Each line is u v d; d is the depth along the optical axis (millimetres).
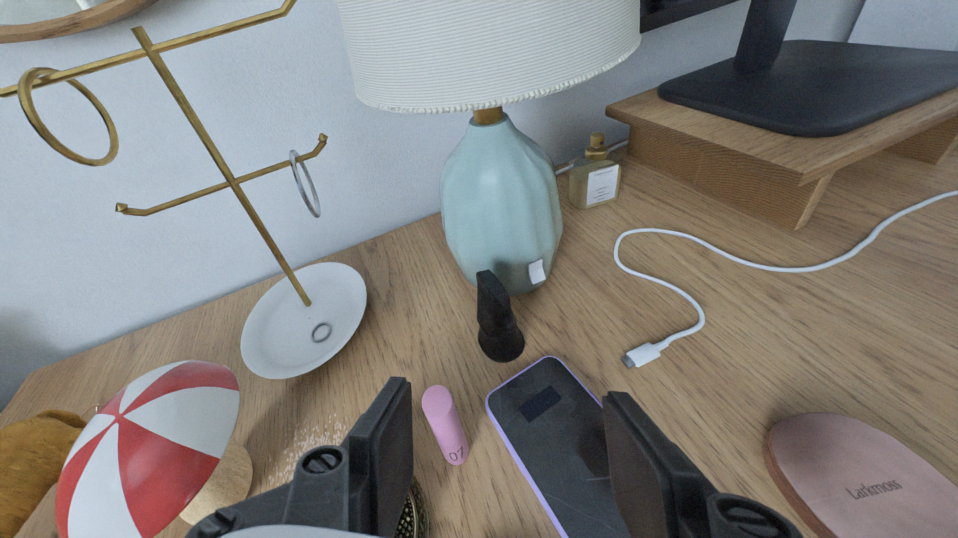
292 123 379
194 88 335
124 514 163
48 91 303
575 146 520
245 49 332
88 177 344
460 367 284
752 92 349
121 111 326
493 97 167
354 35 195
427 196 482
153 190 369
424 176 464
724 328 261
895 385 212
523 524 200
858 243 291
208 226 407
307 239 457
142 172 357
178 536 235
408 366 296
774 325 255
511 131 268
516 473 220
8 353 408
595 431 221
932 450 186
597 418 227
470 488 219
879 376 217
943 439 189
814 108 303
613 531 184
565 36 156
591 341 277
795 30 542
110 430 181
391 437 93
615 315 290
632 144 457
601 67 169
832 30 567
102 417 191
